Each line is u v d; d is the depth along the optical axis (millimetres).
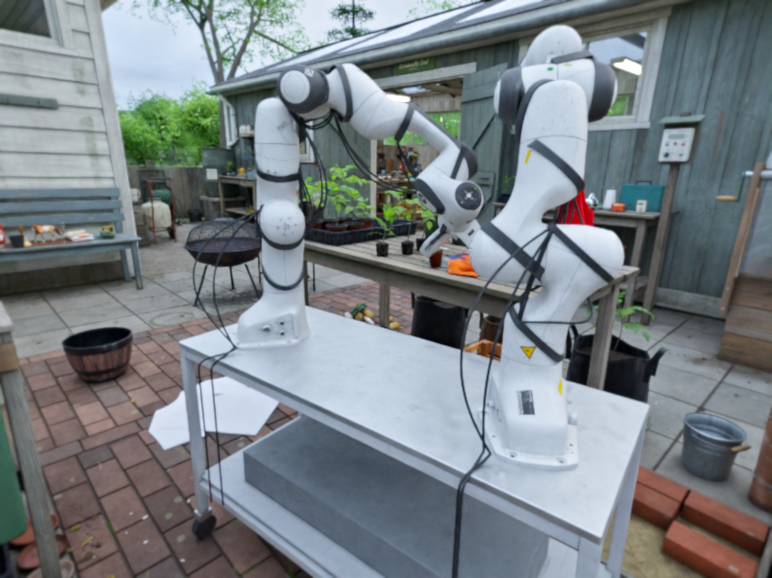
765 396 2362
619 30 3670
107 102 3967
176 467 1733
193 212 8122
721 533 1417
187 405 1293
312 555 1094
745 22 3114
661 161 3063
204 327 3149
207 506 1398
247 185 7308
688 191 3490
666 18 3404
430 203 1119
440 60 4890
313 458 1282
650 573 1291
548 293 789
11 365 1018
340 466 1250
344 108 1086
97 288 4030
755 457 1871
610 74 817
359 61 5384
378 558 1039
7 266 3743
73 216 3912
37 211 3749
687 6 3308
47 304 3585
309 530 1165
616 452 802
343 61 5717
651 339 3077
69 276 4039
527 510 688
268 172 1133
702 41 3285
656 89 3526
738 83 3180
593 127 3884
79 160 3922
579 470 753
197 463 1339
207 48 13094
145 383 2362
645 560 1331
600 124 3860
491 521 1072
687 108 3408
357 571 1054
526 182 776
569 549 1127
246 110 8001
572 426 860
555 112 753
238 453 1460
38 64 3627
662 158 3015
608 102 827
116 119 4036
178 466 1739
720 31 3203
